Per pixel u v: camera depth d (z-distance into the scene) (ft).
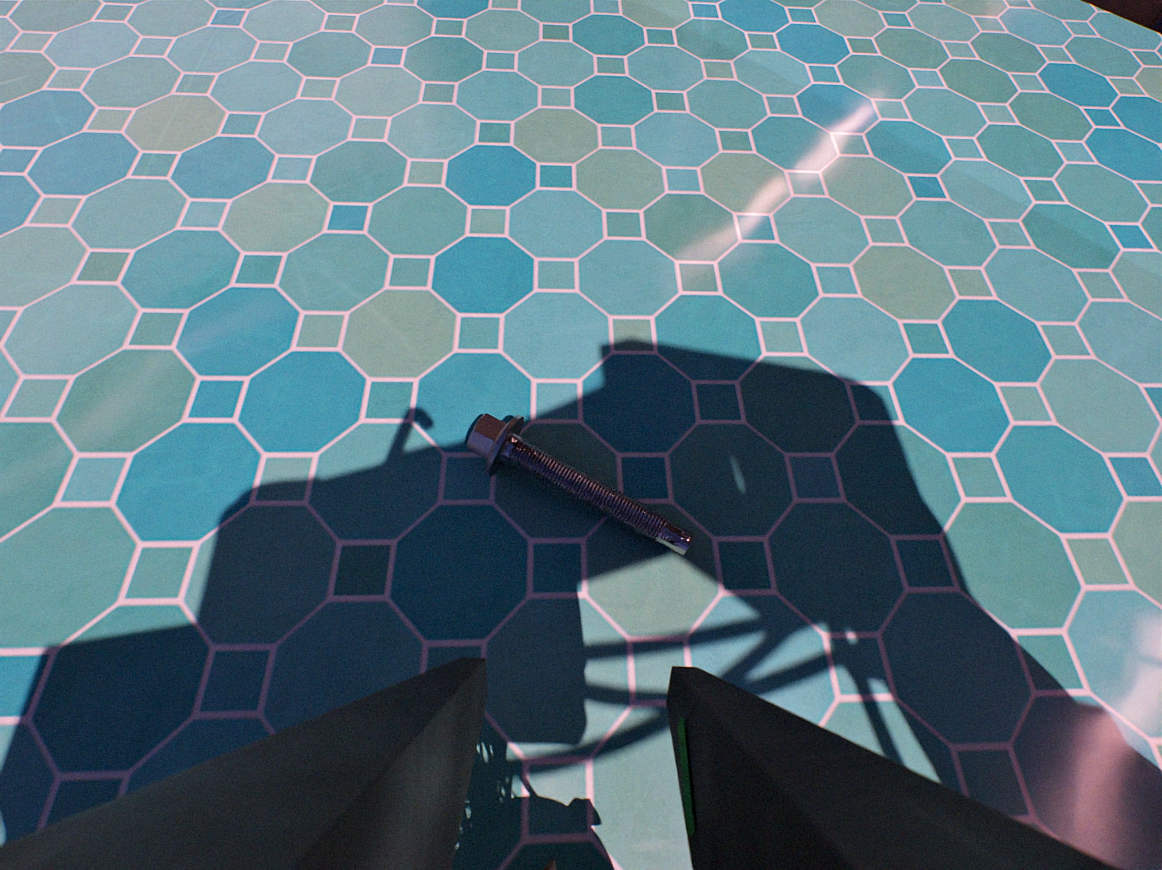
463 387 0.740
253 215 0.864
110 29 1.071
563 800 0.532
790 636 0.613
